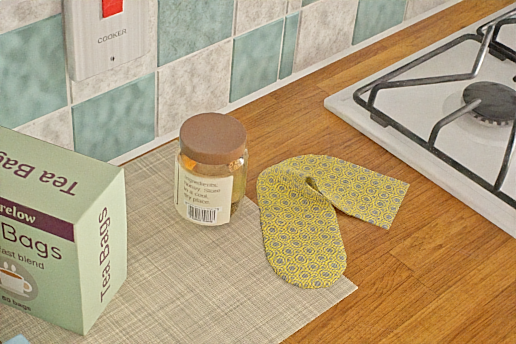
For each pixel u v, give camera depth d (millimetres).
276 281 813
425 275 836
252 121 994
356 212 889
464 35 1128
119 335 752
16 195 682
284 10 985
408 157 951
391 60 1111
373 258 848
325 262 831
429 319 796
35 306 749
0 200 680
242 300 793
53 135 841
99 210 695
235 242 847
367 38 1135
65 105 831
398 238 871
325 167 939
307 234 860
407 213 900
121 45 827
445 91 1053
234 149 801
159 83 907
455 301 815
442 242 872
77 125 857
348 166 943
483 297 821
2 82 765
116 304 778
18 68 769
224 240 848
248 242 848
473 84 1025
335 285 815
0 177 696
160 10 851
